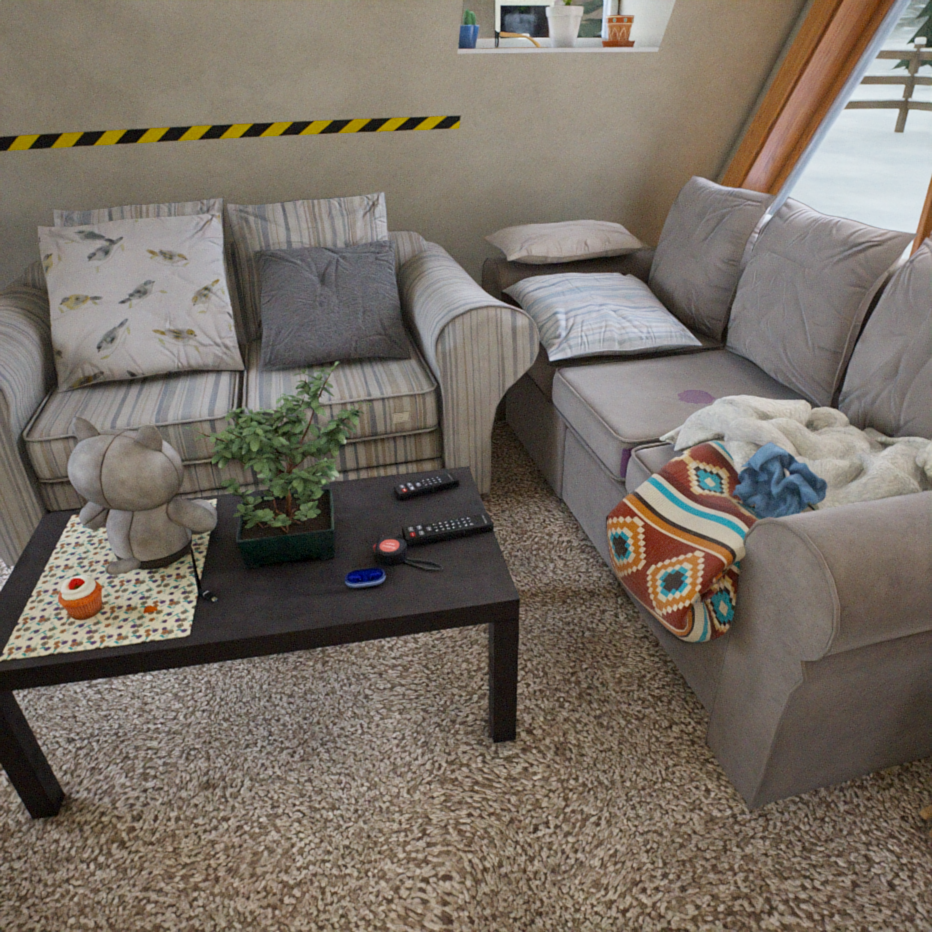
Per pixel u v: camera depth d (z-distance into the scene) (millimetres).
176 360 2111
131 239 2137
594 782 1420
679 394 1956
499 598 1313
